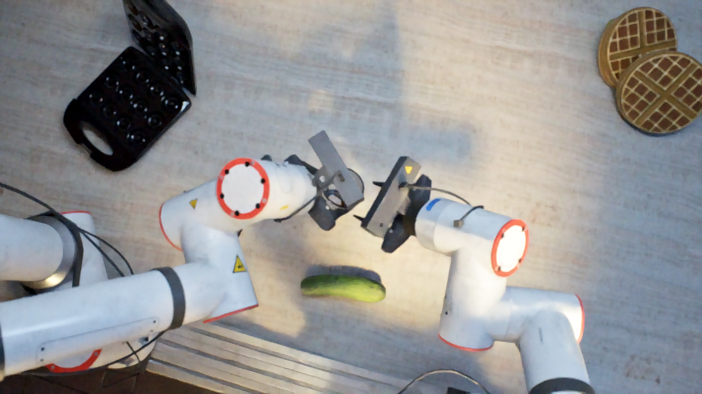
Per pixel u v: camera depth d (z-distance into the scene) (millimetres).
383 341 1088
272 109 1160
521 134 1157
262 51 1180
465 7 1201
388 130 1155
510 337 735
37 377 1887
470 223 725
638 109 1113
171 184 1133
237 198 698
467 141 1153
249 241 1116
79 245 847
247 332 1077
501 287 729
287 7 1197
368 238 1120
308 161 1143
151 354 1039
